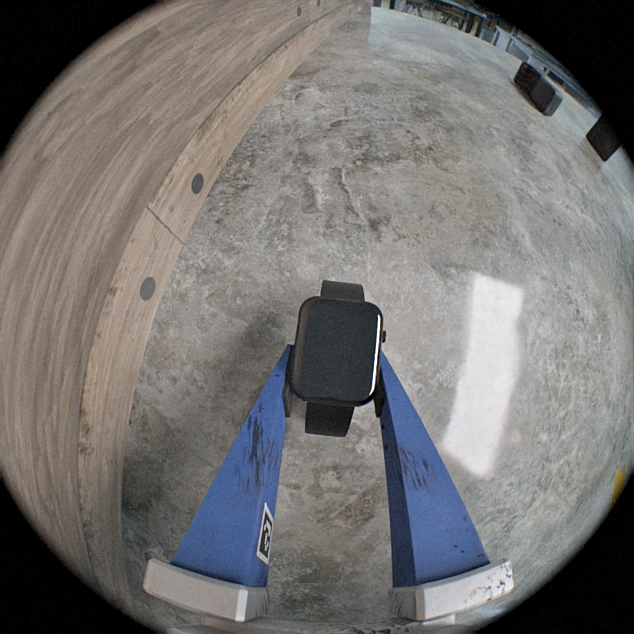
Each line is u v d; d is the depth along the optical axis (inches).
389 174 7.67
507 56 12.34
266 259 7.12
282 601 4.90
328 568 5.27
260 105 8.29
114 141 3.37
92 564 3.15
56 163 2.29
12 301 2.21
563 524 4.72
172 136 4.95
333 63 9.51
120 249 4.82
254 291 6.94
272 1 4.38
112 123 3.06
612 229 7.46
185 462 6.03
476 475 5.74
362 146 7.96
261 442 3.09
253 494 2.44
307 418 4.43
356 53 9.88
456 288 6.85
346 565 5.28
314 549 5.45
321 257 7.10
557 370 6.23
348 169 7.73
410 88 8.95
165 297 6.98
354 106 8.51
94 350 4.64
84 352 4.31
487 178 7.71
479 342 6.53
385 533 5.50
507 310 6.69
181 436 6.18
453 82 9.35
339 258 7.08
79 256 3.67
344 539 5.51
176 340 6.72
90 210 3.58
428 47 10.66
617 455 5.00
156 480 5.88
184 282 7.06
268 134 8.19
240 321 6.79
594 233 7.34
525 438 5.86
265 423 3.36
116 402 5.63
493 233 7.22
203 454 6.08
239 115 7.32
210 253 7.21
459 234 7.20
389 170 7.71
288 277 7.00
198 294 6.97
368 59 9.68
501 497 5.49
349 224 7.29
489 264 6.99
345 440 6.13
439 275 6.94
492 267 6.97
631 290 6.70
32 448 2.53
